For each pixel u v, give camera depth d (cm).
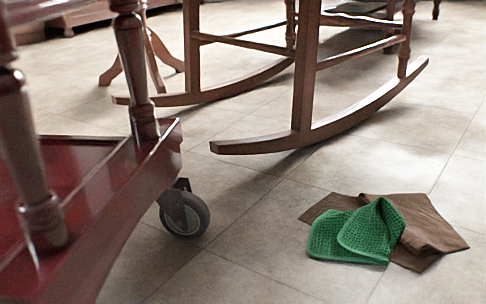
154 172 70.1
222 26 281.8
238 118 140.4
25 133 42.3
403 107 139.4
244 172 108.6
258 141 104.4
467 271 73.3
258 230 87.2
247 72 185.7
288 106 147.0
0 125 40.9
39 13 43.6
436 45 204.5
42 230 46.1
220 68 194.1
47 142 80.4
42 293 43.1
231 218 91.5
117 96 131.6
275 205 94.7
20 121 41.5
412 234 79.3
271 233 86.0
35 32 274.1
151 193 70.0
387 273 74.1
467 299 68.0
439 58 185.3
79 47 253.5
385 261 75.6
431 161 107.3
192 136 130.2
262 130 130.7
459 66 173.6
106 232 55.3
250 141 103.2
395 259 76.7
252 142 103.2
